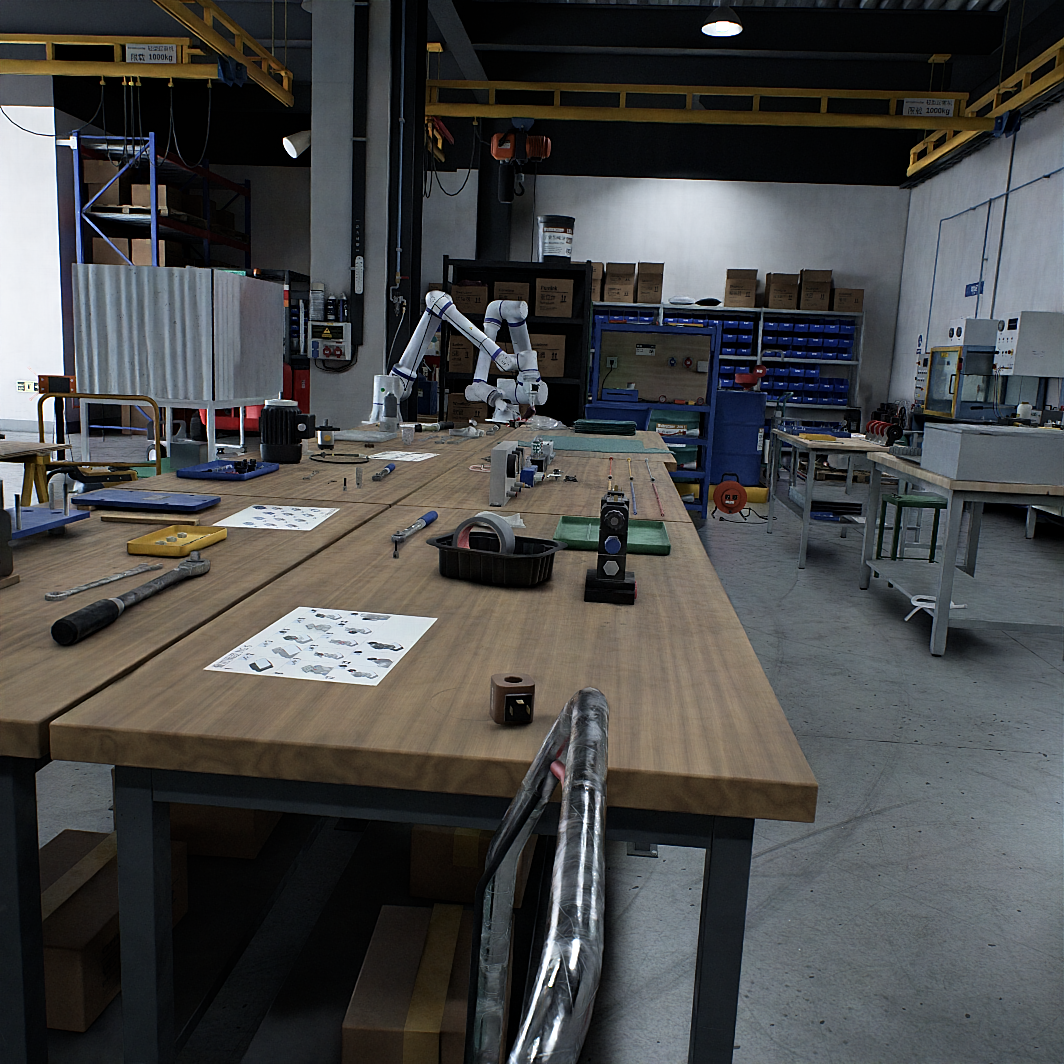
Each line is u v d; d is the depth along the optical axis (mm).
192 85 14480
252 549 1806
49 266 12048
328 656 1193
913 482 4749
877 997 1921
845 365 14582
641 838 946
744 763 929
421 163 7325
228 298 7159
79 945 1436
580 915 443
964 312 11599
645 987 1918
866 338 14489
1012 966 2045
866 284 14358
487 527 2160
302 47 12752
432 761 919
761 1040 1782
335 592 1513
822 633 4602
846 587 5625
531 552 1731
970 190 11649
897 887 2340
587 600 1530
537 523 2245
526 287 7733
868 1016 1863
